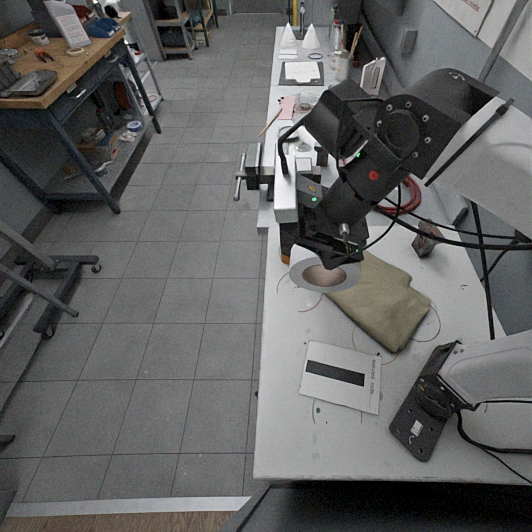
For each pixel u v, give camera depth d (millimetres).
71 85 1704
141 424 1323
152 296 1733
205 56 4115
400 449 478
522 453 471
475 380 359
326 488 1102
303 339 595
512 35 679
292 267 452
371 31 1784
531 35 627
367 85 1365
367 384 537
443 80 222
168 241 2000
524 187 196
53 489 1194
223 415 1341
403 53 1326
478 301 643
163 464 1232
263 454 475
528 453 470
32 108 1494
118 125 2588
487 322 613
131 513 1144
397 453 475
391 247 741
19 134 1924
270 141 1185
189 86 3513
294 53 1780
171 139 2789
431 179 234
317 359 567
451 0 920
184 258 1906
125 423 1327
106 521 1133
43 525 1132
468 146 198
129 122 2599
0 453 1273
